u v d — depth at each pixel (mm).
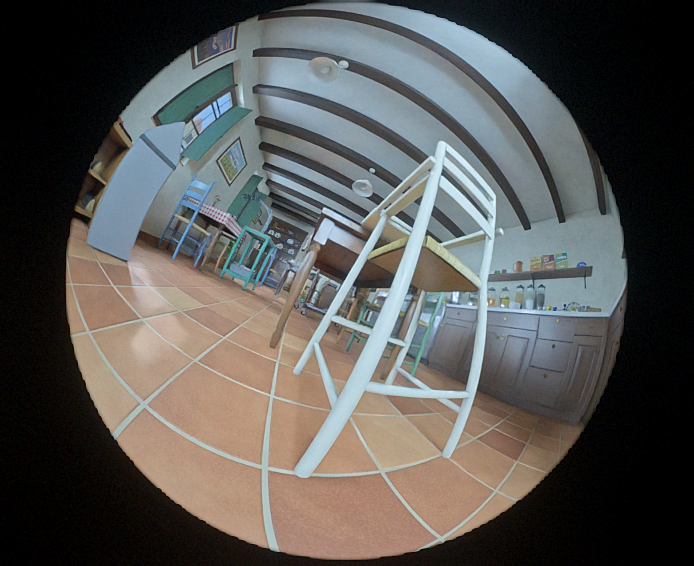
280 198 4201
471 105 695
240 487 76
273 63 659
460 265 378
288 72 842
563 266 811
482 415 566
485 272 420
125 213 280
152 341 237
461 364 1459
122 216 265
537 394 522
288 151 2374
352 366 995
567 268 717
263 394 374
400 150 1746
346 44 438
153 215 935
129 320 199
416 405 644
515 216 1583
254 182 2781
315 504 93
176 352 289
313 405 430
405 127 1372
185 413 152
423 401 711
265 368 526
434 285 570
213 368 350
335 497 119
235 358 476
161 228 1154
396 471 209
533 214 1293
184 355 305
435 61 400
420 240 338
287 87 1089
